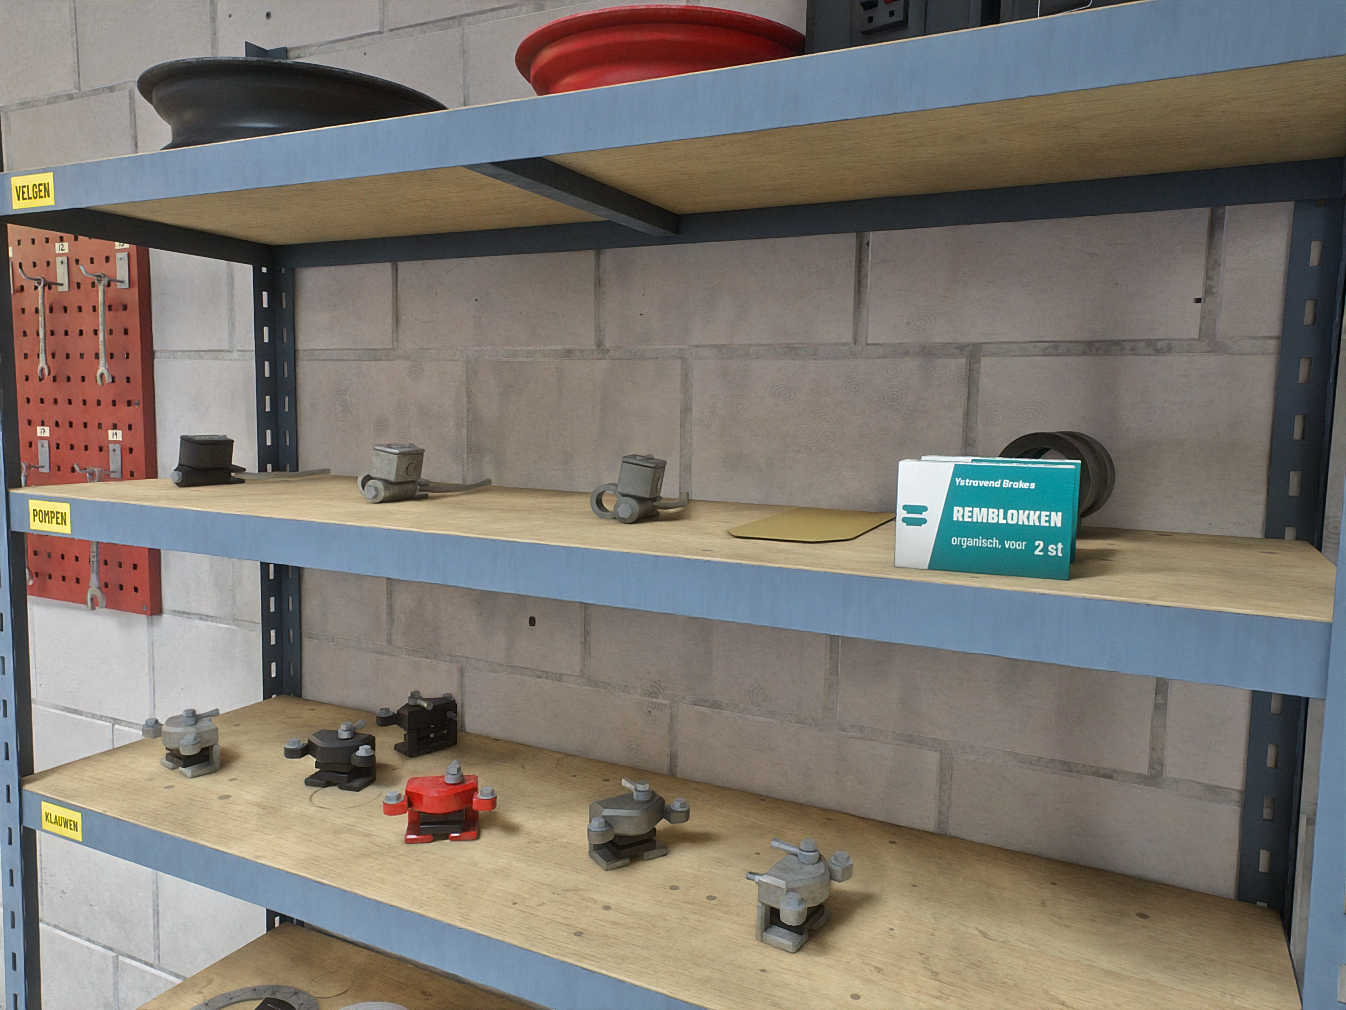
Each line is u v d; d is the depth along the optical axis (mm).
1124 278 918
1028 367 963
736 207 1064
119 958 1729
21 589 1131
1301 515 865
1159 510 920
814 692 1093
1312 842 892
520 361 1238
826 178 923
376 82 978
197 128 981
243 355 1475
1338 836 532
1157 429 916
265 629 1440
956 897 897
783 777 1119
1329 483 859
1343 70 624
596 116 708
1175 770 933
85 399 1647
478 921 839
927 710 1036
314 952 1423
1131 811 954
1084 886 925
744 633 1127
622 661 1206
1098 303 930
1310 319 856
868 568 662
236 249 1351
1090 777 972
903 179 923
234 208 1136
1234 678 552
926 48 600
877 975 772
